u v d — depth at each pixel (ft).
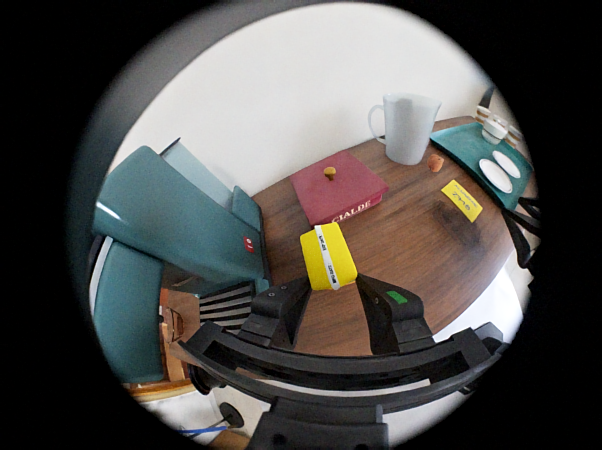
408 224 0.606
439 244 0.487
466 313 0.478
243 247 0.615
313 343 0.509
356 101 0.787
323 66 0.539
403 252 0.558
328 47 0.418
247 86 0.562
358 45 0.390
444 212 0.532
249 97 0.627
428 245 0.514
